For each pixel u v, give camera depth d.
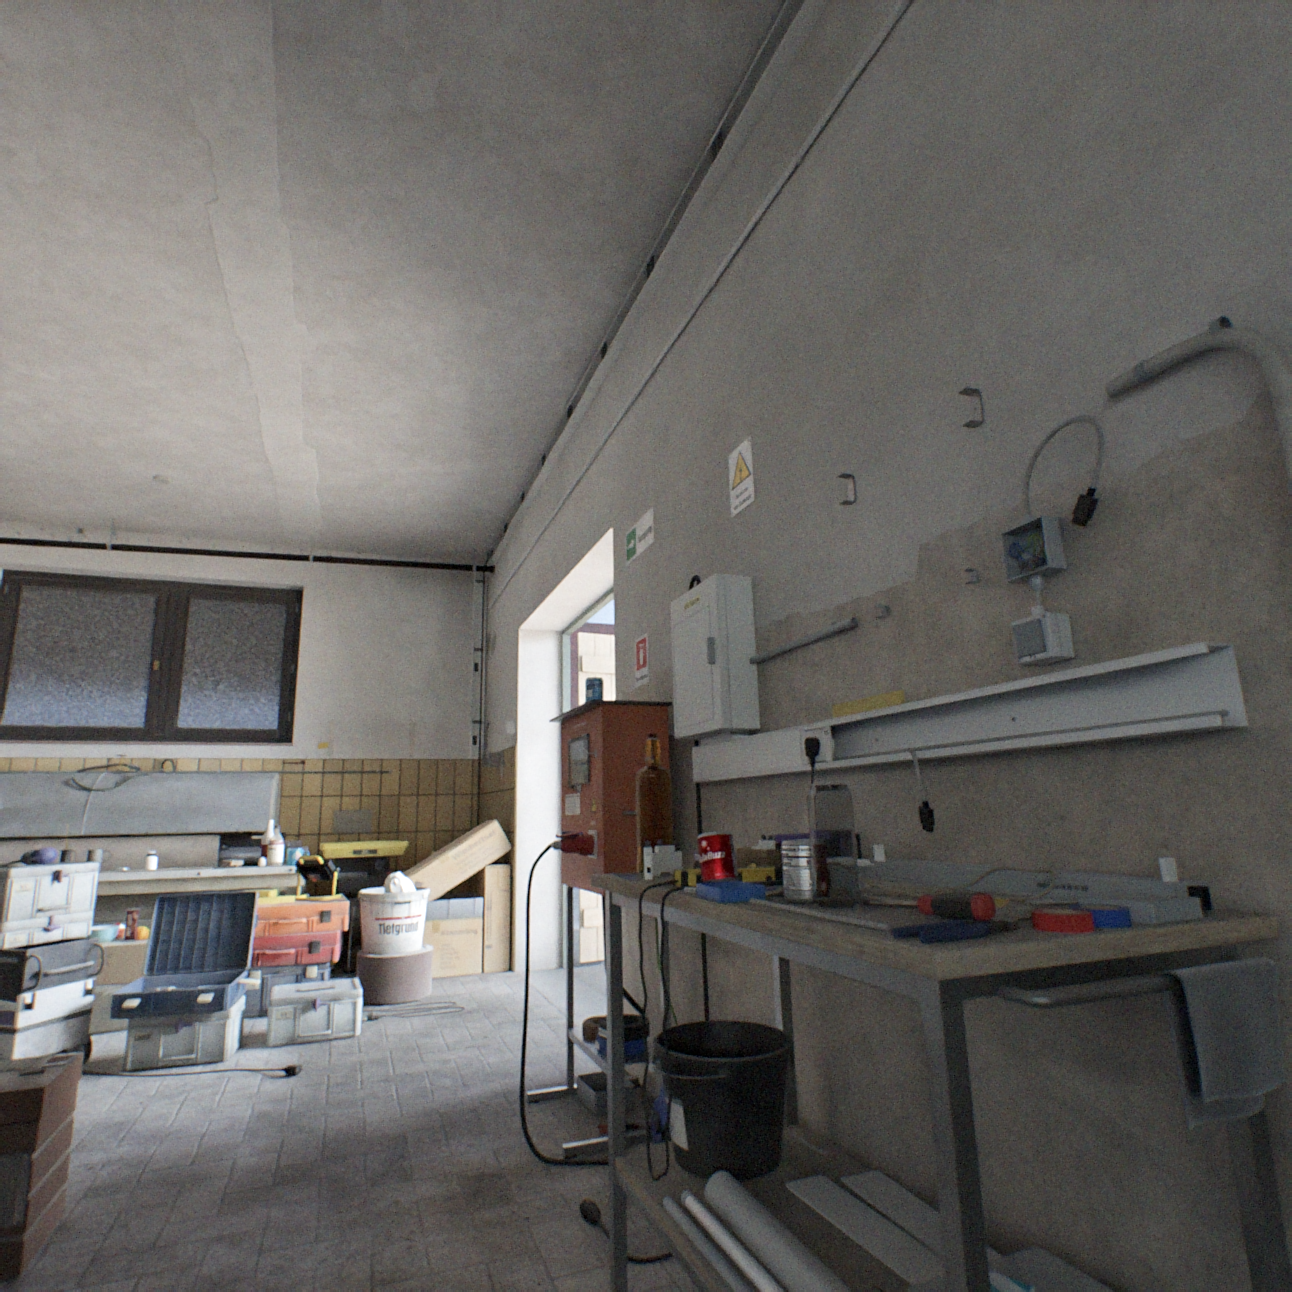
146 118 2.499
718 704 2.178
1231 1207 0.984
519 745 5.341
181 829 4.870
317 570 6.499
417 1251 1.810
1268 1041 0.812
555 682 5.524
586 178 2.782
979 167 1.505
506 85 2.418
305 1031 3.522
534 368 3.965
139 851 4.817
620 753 2.586
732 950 2.276
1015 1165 1.299
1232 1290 0.977
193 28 2.215
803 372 2.079
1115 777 1.169
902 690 1.634
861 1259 1.255
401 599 6.695
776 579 2.156
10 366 3.834
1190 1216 1.031
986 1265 0.740
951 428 1.541
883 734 1.678
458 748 6.608
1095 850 1.193
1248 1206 0.890
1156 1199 1.075
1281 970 0.947
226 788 5.104
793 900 1.163
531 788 5.309
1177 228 1.124
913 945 0.794
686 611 2.424
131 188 2.775
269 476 5.137
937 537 1.559
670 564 2.896
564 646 5.566
